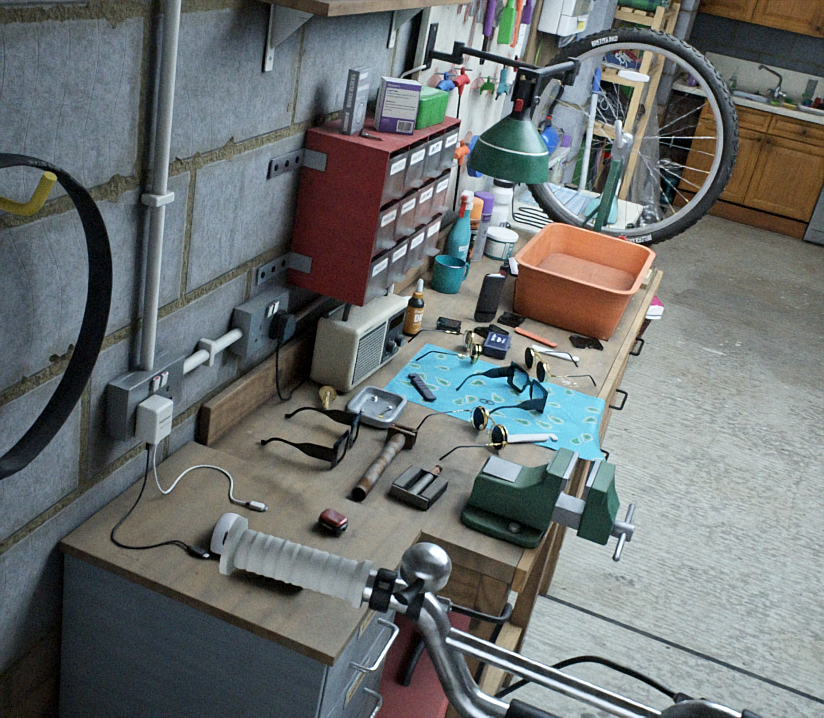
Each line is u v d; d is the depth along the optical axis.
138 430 1.425
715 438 4.155
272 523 1.516
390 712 1.954
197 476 1.594
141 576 1.356
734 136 2.781
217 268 1.599
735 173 7.426
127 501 1.501
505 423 2.010
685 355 4.938
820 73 7.523
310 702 1.329
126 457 1.510
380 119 1.822
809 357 5.228
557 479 1.598
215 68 1.403
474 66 2.490
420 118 1.897
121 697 1.465
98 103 1.178
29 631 1.402
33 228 1.137
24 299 1.161
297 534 1.502
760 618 3.073
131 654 1.424
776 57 7.593
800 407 4.610
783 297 6.093
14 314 1.153
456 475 1.797
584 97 3.814
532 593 2.461
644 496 3.618
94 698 1.489
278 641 1.305
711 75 2.744
